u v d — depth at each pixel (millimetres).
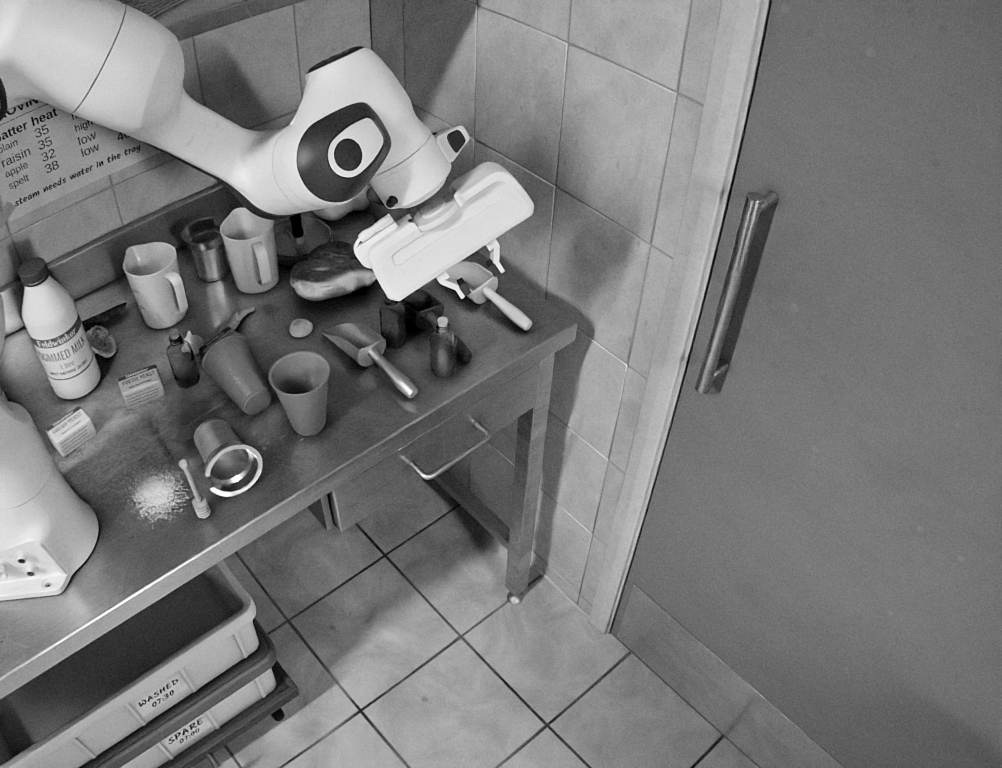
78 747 1288
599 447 1598
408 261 939
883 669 1243
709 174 1054
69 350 1144
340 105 793
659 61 1036
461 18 1292
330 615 1962
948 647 1104
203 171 830
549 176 1328
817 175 939
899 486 1060
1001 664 1027
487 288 1359
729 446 1306
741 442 1279
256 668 1512
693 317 1227
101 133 1241
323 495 1146
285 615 1958
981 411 900
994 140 732
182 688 1415
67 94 613
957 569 1033
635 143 1147
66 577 980
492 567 2073
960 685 1112
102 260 1368
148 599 1006
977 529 977
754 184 1023
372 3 1456
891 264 916
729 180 1049
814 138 916
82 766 1334
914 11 729
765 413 1207
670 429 1415
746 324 1154
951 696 1137
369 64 807
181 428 1176
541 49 1193
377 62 816
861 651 1269
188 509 1077
